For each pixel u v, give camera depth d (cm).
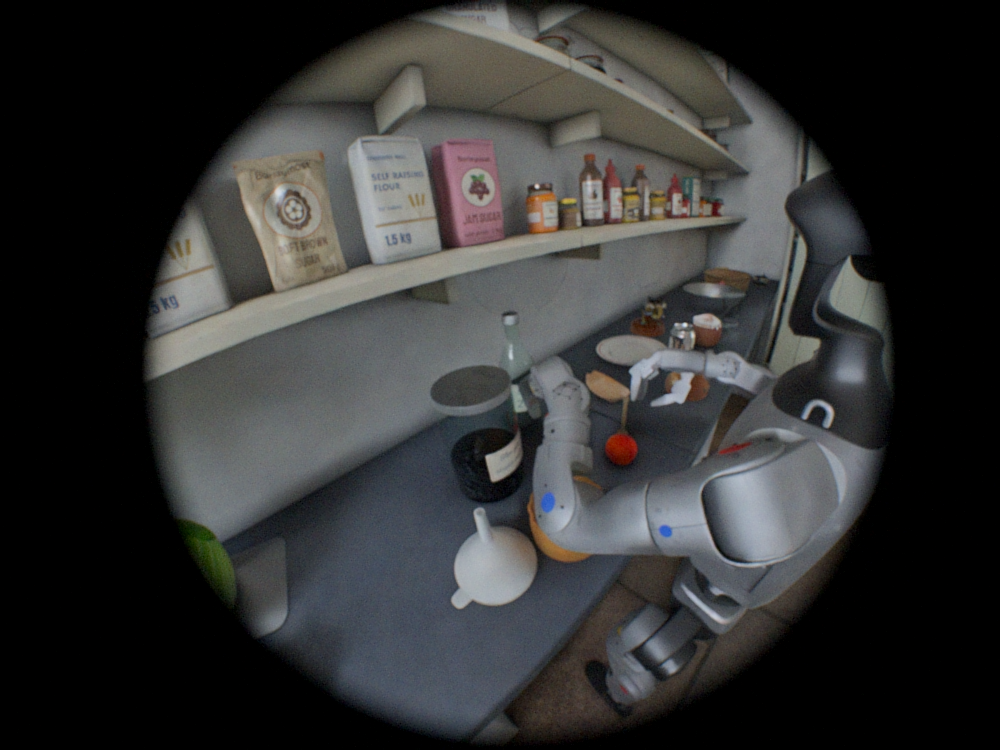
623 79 81.4
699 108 119.1
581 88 45.5
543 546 37.7
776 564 21.4
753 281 146.5
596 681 73.8
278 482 48.1
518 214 69.9
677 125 67.6
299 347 45.9
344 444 56.1
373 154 35.4
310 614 31.9
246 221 34.8
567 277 89.9
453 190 46.0
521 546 37.6
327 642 28.8
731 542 17.0
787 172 131.9
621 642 41.6
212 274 27.5
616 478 49.5
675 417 61.5
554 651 29.3
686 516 18.9
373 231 39.4
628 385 74.9
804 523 14.9
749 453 17.4
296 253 33.1
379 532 44.0
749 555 15.9
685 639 36.0
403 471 56.2
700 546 18.2
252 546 40.9
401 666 27.0
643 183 89.7
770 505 15.5
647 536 20.9
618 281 111.8
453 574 37.4
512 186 65.9
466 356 71.3
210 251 26.9
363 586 36.0
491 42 29.0
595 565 36.6
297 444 49.4
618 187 79.0
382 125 40.9
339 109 37.8
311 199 33.5
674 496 20.2
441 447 61.6
